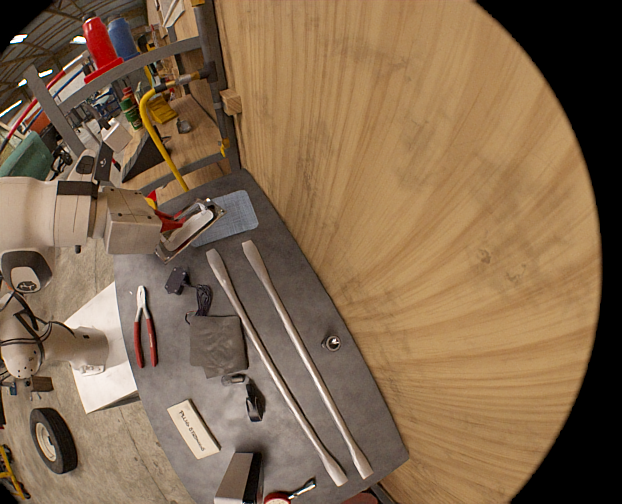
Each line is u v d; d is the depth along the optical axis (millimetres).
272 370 342
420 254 154
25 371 172
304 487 233
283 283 426
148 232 229
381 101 110
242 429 307
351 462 255
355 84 119
